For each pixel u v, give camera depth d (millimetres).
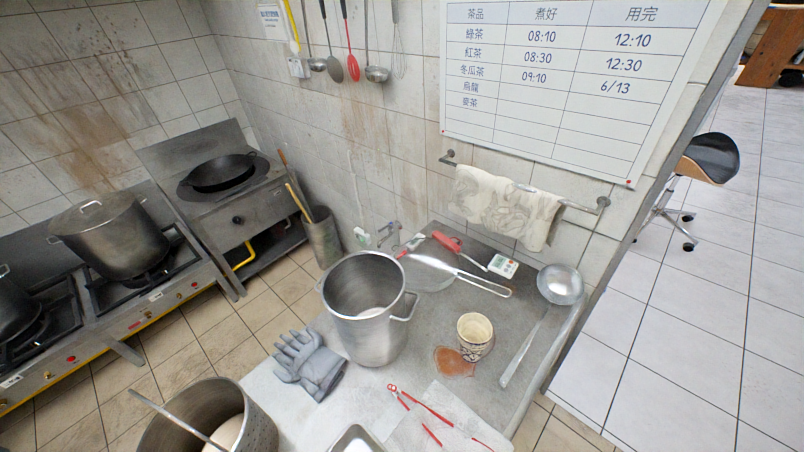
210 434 724
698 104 572
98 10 1543
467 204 1026
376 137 1313
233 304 2021
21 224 1635
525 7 681
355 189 1649
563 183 841
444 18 822
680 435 1287
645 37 573
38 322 1564
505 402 735
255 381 825
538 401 1430
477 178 937
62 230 1435
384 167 1388
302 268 2225
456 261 1099
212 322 1924
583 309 1021
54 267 1784
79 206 1578
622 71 622
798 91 3911
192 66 1912
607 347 1597
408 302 980
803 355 1488
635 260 2025
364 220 1809
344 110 1372
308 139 1764
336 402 767
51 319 1573
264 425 652
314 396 770
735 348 1540
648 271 1948
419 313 945
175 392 1604
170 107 1911
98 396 1621
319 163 1828
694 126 592
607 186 766
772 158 2804
